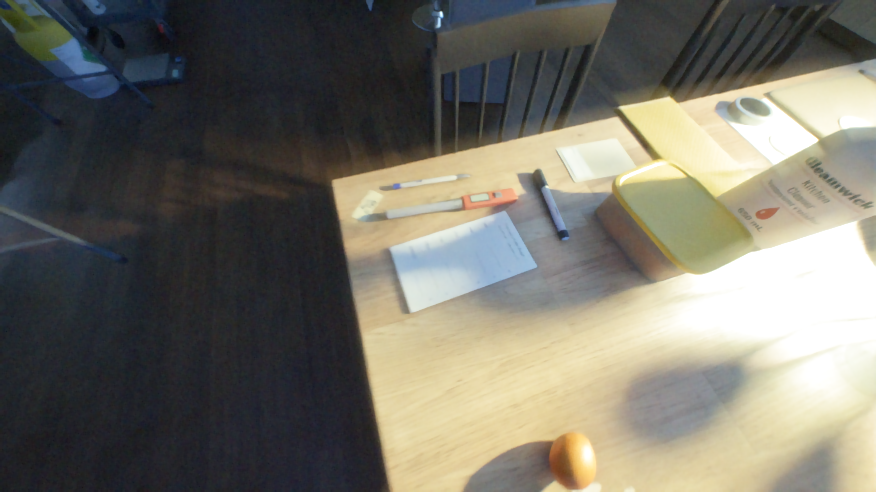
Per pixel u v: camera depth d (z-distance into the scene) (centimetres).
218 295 115.3
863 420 34.6
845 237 46.3
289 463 91.1
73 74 152.6
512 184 50.0
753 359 37.6
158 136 154.0
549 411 34.5
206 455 91.7
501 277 41.6
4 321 109.3
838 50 202.4
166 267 120.3
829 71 66.6
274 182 141.4
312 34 200.4
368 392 100.5
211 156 148.3
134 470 89.6
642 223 38.7
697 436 33.6
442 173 50.9
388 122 161.9
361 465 91.2
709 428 34.0
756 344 38.4
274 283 117.9
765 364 37.3
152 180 140.7
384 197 48.3
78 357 104.0
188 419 96.0
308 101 168.7
